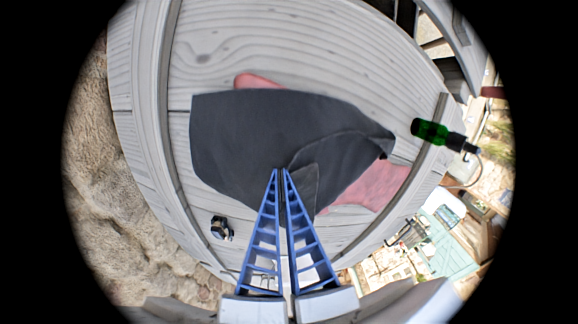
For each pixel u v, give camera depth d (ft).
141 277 0.401
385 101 0.330
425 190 0.628
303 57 0.274
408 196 0.519
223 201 0.511
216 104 0.281
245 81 0.266
